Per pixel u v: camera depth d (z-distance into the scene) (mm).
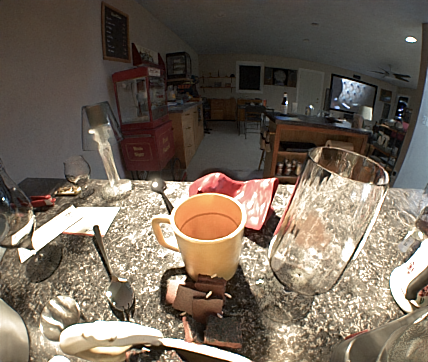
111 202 359
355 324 133
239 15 1994
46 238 241
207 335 126
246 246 262
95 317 147
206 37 3185
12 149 545
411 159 1487
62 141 925
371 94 4953
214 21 2260
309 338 134
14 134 544
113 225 296
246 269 226
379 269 191
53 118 812
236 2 1571
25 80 528
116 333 60
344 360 83
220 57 5045
